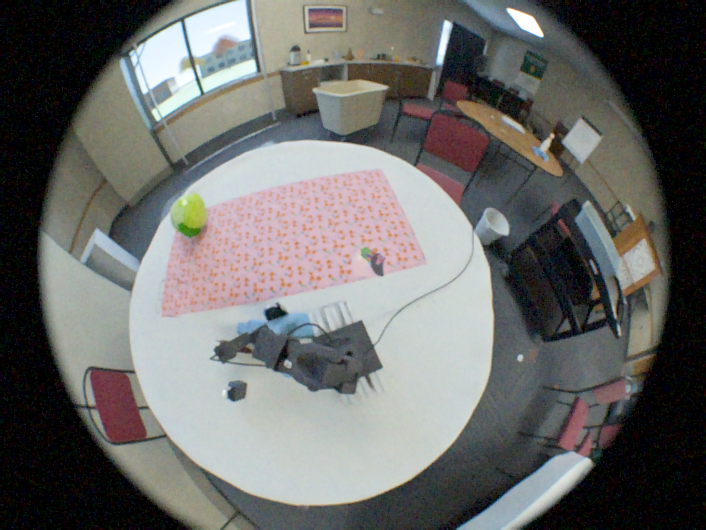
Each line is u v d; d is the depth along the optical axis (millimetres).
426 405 398
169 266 552
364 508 535
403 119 2589
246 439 324
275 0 728
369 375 416
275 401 394
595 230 475
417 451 326
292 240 613
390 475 286
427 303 531
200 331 460
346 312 487
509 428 773
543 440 593
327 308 491
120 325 693
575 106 1560
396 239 624
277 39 1431
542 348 1057
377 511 513
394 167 790
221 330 470
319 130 2303
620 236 495
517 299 1278
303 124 2417
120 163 1087
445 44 2257
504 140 1156
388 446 344
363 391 401
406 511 491
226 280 542
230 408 365
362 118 1874
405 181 757
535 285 1135
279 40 1463
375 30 1837
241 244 603
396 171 780
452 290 549
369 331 494
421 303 531
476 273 571
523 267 1208
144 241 1456
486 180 1963
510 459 602
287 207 677
